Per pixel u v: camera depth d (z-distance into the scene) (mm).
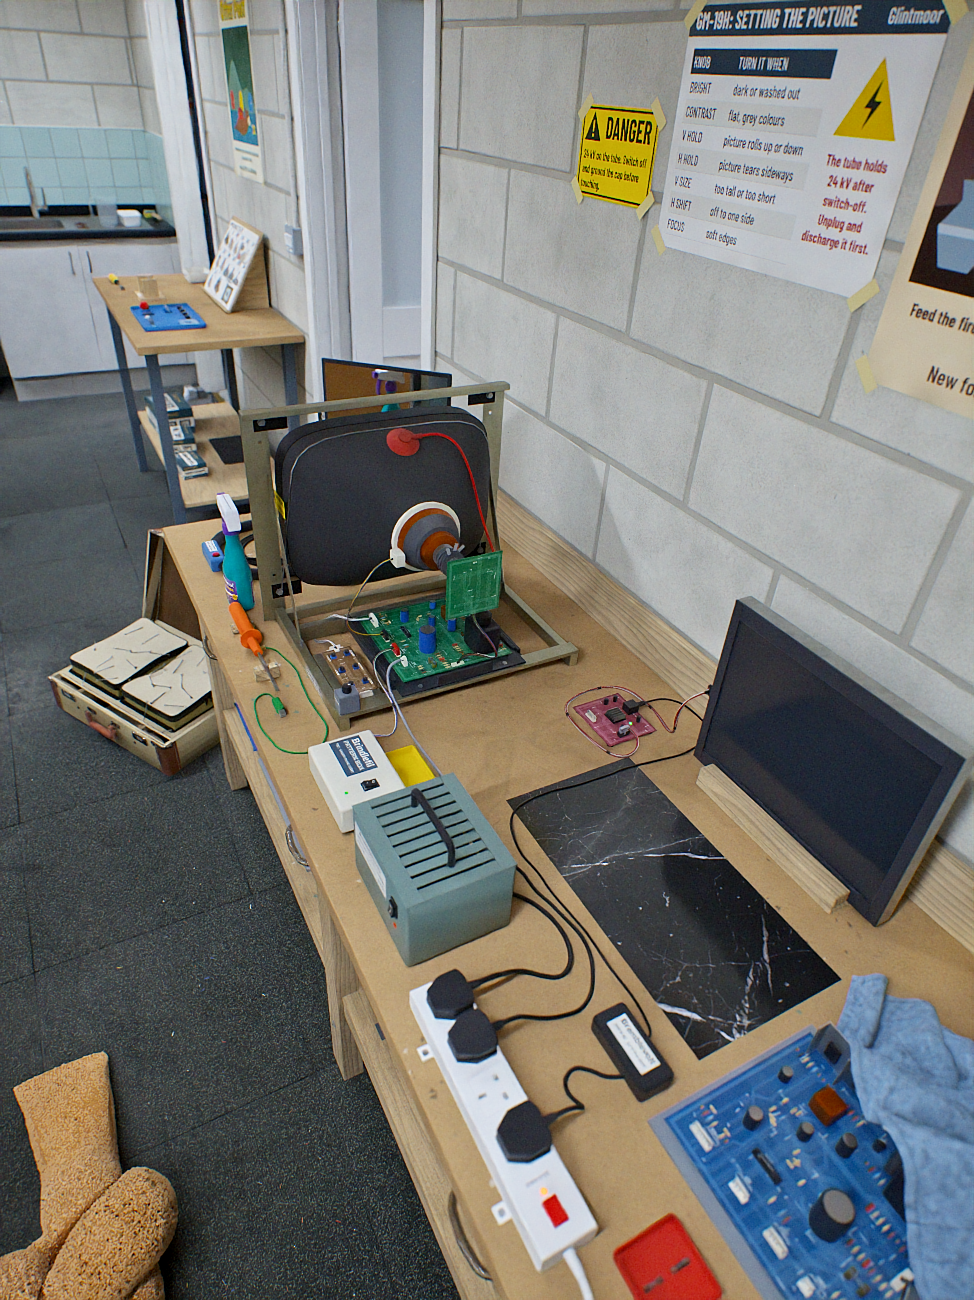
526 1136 807
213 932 1955
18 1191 1491
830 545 1142
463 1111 864
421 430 1478
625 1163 843
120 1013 1778
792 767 1154
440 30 1717
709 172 1174
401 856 1037
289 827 1307
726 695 1243
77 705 2508
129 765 2401
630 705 1431
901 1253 780
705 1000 998
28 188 4658
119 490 3916
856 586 1120
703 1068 929
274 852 2163
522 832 1207
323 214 2692
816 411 1110
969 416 927
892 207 949
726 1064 934
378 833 1028
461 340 1963
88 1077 1604
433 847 1014
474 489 1512
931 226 914
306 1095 1656
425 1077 905
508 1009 976
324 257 2766
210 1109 1624
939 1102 815
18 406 4771
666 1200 817
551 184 1510
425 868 987
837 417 1083
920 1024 951
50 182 4770
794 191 1058
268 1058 1713
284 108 2663
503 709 1440
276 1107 1634
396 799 1099
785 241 1088
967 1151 751
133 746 2416
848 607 1142
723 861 1179
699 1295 751
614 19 1273
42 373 4773
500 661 1493
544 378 1683
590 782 1299
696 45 1142
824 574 1164
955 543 978
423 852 1007
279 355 3410
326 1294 1389
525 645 1607
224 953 1910
